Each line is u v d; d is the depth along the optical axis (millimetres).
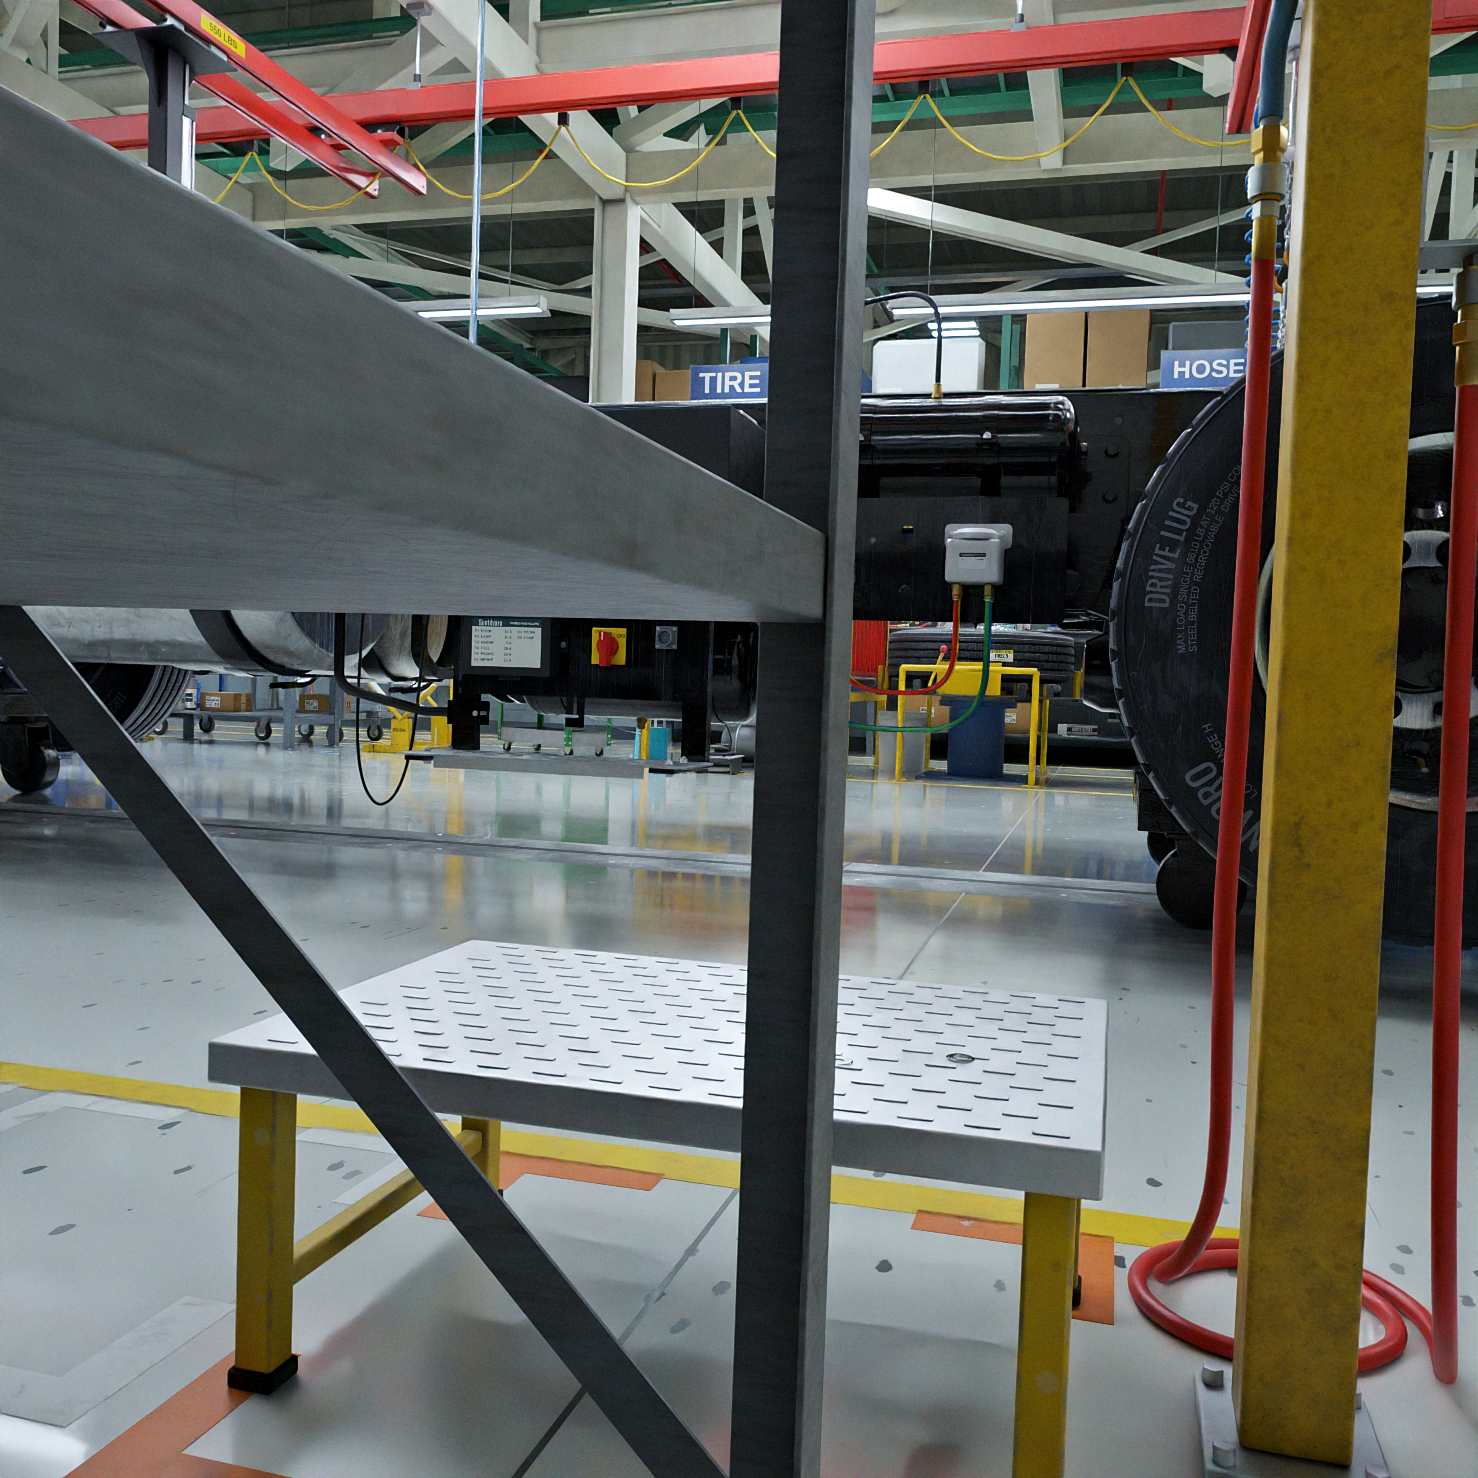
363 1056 560
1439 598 2230
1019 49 6988
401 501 192
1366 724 864
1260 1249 891
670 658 2653
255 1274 947
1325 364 864
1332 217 860
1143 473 3004
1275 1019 884
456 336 206
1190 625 2211
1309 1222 882
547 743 8319
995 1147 788
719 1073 898
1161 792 2255
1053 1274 795
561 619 2714
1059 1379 796
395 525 207
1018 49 6990
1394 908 2144
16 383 124
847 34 457
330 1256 1026
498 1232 546
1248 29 6042
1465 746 877
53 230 128
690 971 1208
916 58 7134
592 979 1162
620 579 306
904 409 2878
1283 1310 888
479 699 2802
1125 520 2927
